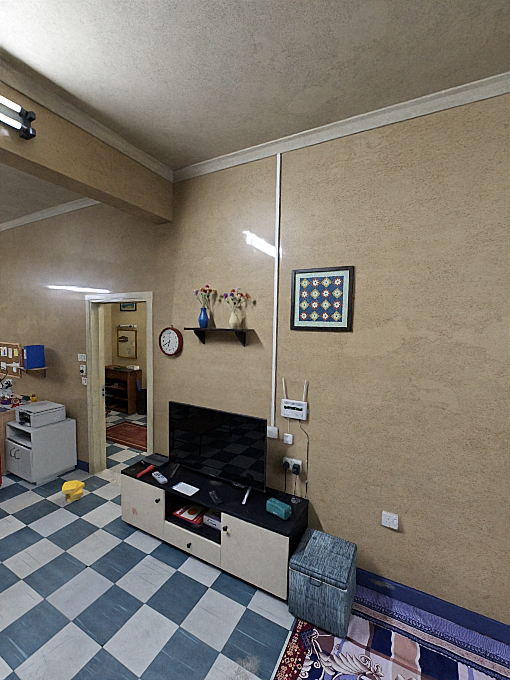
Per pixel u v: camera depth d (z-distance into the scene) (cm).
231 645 166.3
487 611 173.6
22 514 274.3
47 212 361.3
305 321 216.9
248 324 240.5
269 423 236.0
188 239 265.2
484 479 171.4
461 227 170.7
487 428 169.6
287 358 225.9
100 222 321.2
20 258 404.7
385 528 198.5
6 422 343.4
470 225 168.6
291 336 223.5
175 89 169.1
